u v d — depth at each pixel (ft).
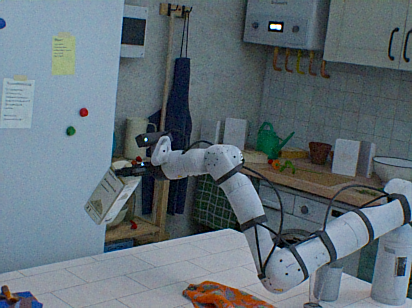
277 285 4.956
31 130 6.561
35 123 6.578
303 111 12.070
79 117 6.961
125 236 9.519
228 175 5.226
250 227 5.156
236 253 6.633
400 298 5.717
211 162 5.272
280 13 11.073
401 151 10.817
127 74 10.125
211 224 11.248
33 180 6.699
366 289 6.031
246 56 12.122
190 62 11.081
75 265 5.854
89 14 6.787
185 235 11.893
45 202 6.864
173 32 10.384
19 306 4.767
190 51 11.027
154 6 10.245
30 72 6.418
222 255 6.529
